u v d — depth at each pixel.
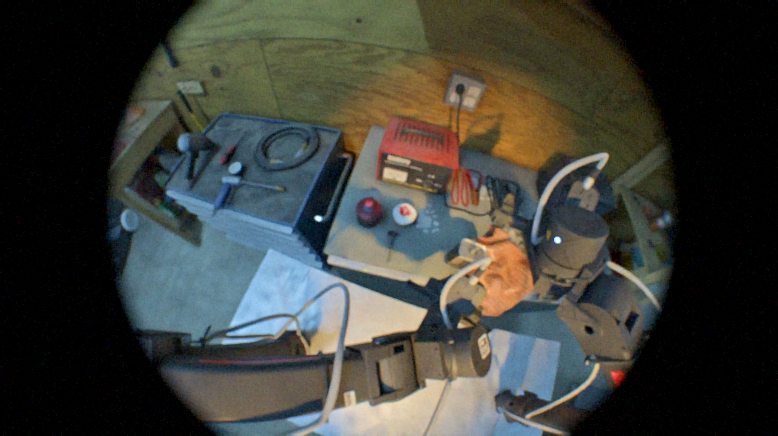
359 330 0.476
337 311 0.492
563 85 0.490
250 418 0.100
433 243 0.596
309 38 0.539
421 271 0.552
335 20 0.478
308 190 0.660
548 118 0.605
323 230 0.905
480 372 0.180
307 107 0.787
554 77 0.481
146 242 1.184
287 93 0.734
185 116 0.897
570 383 1.082
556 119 0.597
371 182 0.673
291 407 0.121
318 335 0.456
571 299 0.167
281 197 0.648
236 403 0.101
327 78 0.660
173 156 1.050
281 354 0.287
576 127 0.592
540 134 0.671
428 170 0.582
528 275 0.524
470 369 0.177
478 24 0.426
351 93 0.703
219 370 0.108
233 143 0.738
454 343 0.202
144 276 1.055
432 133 0.608
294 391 0.130
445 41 0.490
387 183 0.679
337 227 0.583
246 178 0.666
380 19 0.465
